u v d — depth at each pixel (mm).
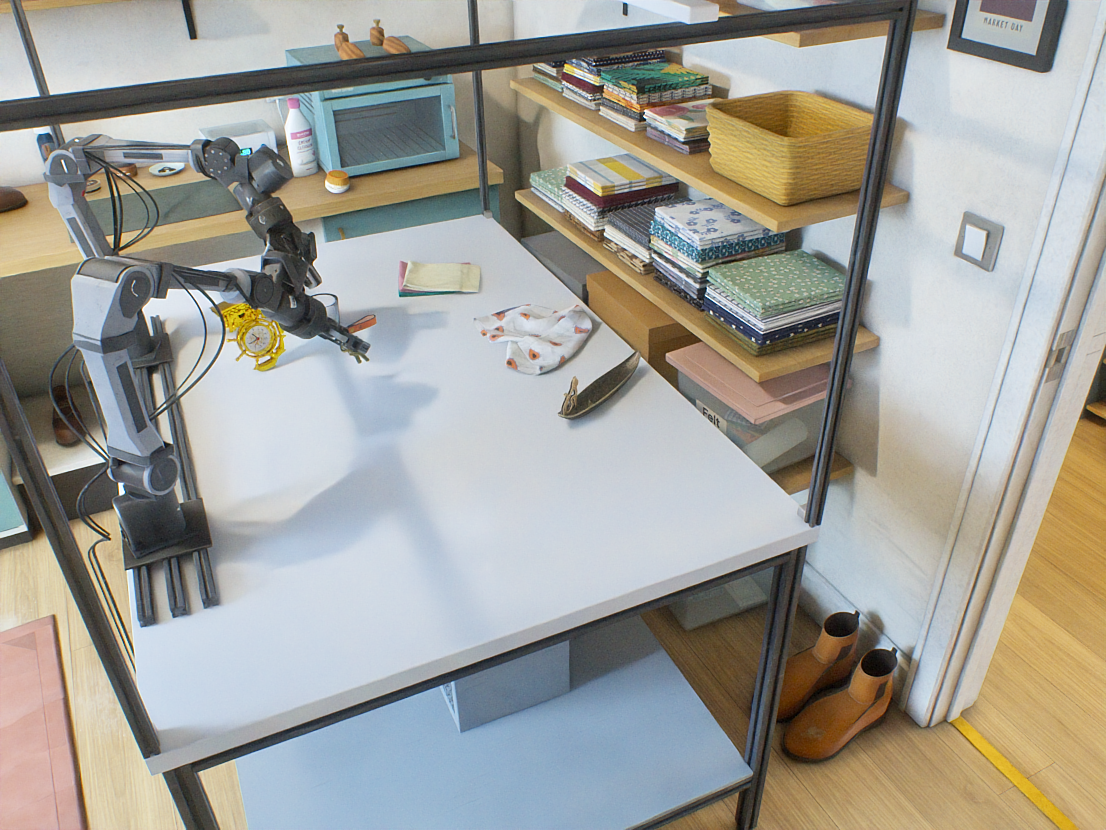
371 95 2608
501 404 1764
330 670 1229
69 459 2720
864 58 1787
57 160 1638
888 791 2013
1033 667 2291
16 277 2828
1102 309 1585
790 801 1998
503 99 3275
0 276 2273
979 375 1740
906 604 2108
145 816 1993
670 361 2164
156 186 2691
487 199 2540
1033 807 1974
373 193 2607
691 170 1891
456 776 1804
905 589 2097
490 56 862
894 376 1947
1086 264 1495
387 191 2621
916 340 1862
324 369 1885
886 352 1949
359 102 2602
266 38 2827
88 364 1247
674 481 1556
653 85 2082
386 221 2706
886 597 2166
